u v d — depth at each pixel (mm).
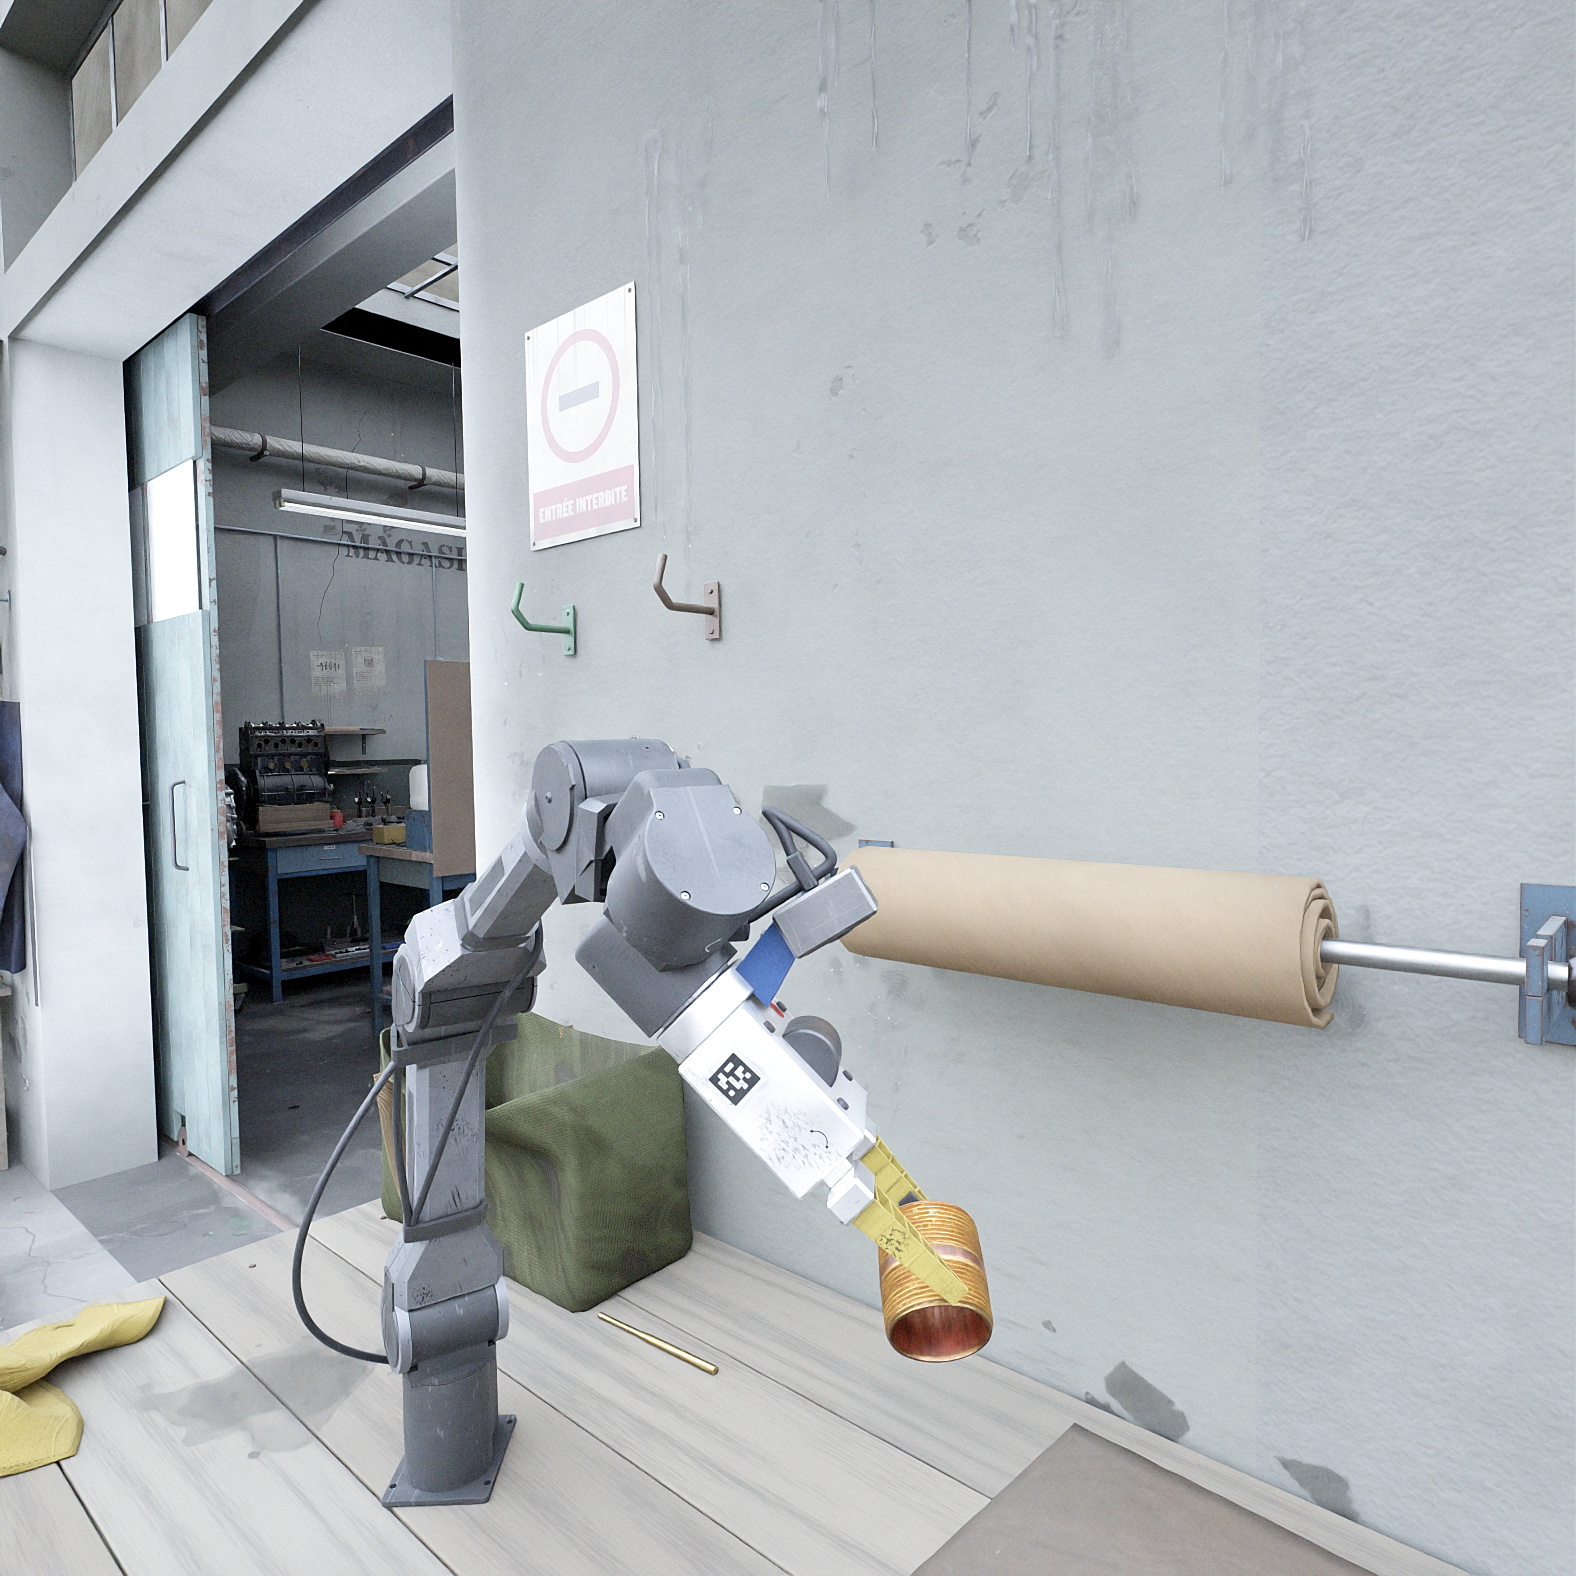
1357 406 712
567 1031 1333
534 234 1330
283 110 2026
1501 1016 672
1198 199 776
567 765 476
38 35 3036
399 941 6294
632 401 1212
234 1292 1067
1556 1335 660
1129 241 813
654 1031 457
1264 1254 778
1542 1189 661
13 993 3423
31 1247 2853
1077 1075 874
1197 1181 810
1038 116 859
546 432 1327
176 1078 3466
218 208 2389
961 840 941
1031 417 876
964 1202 956
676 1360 937
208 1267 1119
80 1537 738
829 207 1009
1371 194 700
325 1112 3871
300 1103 3973
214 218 2434
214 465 5886
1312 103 722
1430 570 687
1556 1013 608
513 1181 1119
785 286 1051
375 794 6622
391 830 4787
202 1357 954
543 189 1313
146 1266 2737
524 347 1355
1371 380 705
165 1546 728
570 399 1290
